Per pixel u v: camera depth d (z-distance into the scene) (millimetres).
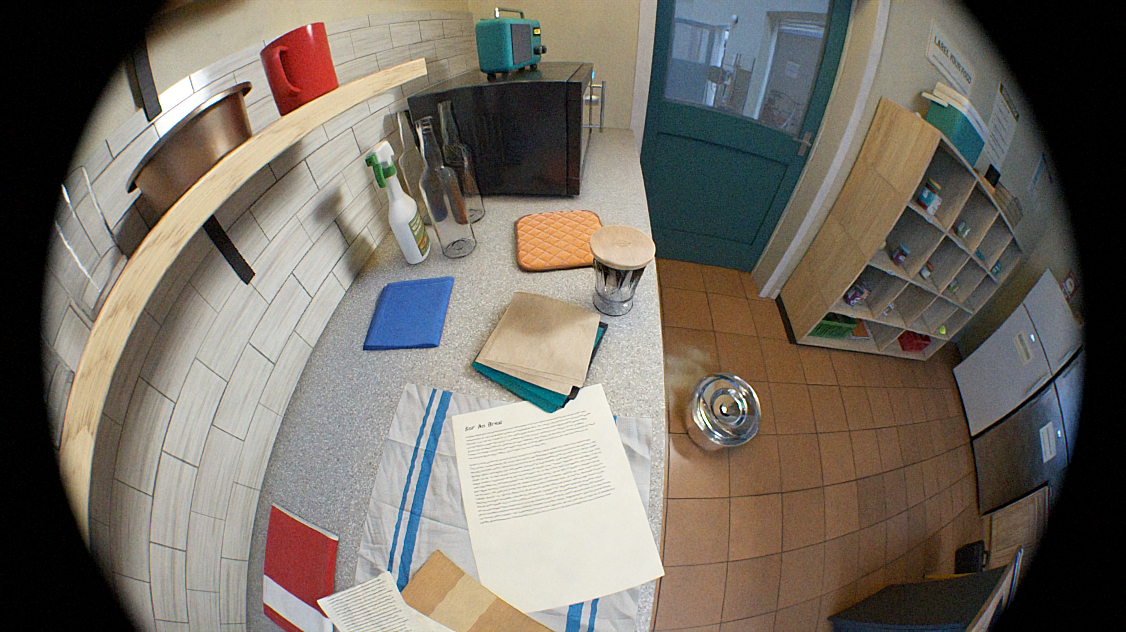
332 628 191
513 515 323
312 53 137
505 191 696
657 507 326
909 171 509
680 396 1364
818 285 1251
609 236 417
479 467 356
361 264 583
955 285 750
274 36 144
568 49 801
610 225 433
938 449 925
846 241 1000
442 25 552
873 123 618
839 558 783
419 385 423
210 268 216
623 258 390
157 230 52
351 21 271
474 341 468
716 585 853
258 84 178
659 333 474
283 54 113
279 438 355
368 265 587
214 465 211
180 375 171
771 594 775
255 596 176
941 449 914
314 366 439
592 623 242
